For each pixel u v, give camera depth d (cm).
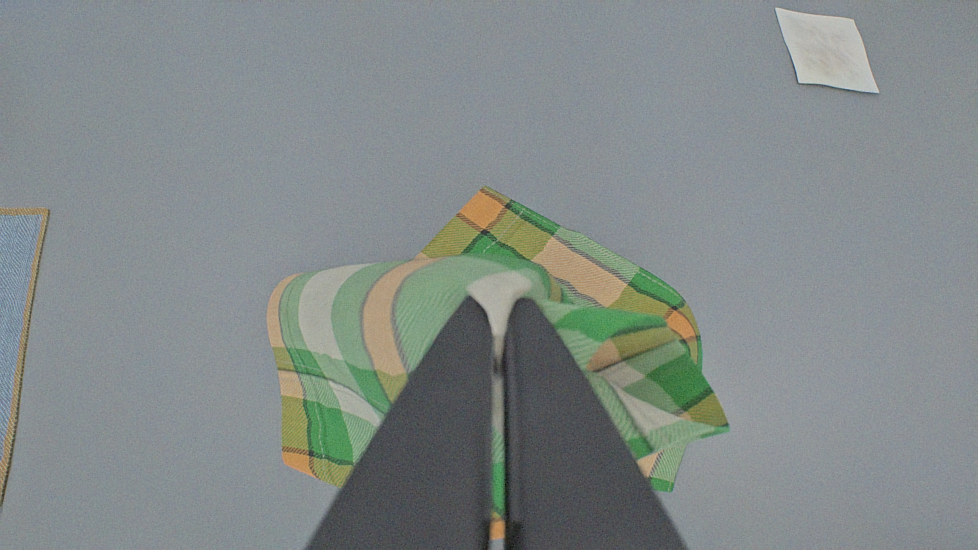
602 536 6.1
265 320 23.2
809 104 26.8
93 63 26.3
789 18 28.0
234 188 24.6
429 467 6.9
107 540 20.2
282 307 20.8
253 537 20.8
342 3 27.2
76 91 25.8
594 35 27.1
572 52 26.8
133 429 21.6
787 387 23.1
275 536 20.9
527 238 24.1
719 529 21.5
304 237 24.1
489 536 6.6
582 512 6.4
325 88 25.9
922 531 21.4
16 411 21.3
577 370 8.7
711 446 22.5
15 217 23.7
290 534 21.0
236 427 22.0
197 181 24.6
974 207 25.9
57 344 22.3
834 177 25.8
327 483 21.3
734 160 25.7
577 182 25.1
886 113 27.1
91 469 21.0
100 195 24.3
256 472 21.6
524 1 27.5
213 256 23.7
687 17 27.8
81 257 23.5
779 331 23.8
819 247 24.8
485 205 24.4
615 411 11.4
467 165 25.1
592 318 10.6
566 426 7.7
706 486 22.0
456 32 26.9
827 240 24.9
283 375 22.1
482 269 11.4
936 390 23.2
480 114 25.8
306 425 21.7
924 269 24.8
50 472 20.8
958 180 26.3
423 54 26.5
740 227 24.9
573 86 26.3
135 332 22.7
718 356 23.4
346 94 25.8
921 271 24.8
